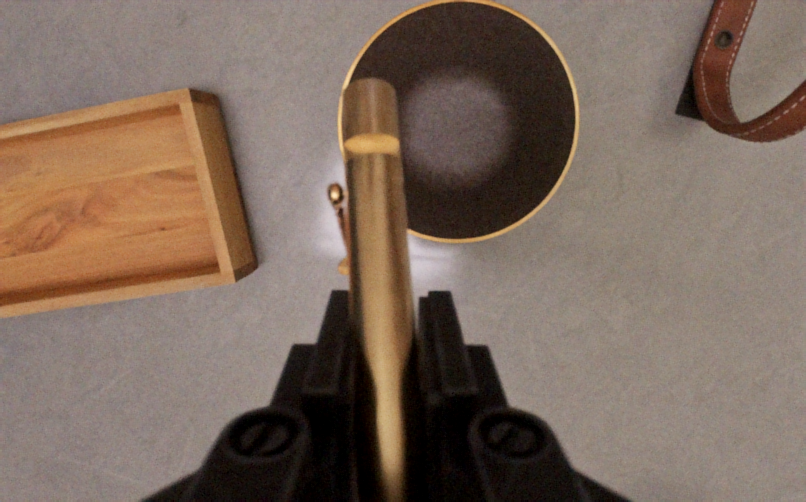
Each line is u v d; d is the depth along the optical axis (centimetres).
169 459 48.9
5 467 50.6
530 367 44.1
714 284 41.5
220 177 39.6
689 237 40.9
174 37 41.2
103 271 44.5
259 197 43.2
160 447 48.7
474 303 43.4
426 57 36.6
